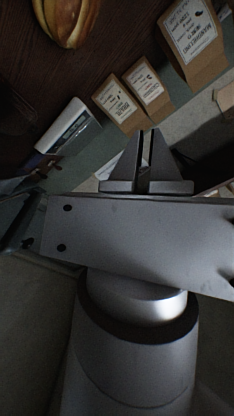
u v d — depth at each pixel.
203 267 0.052
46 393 0.840
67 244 0.073
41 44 0.165
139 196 0.077
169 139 0.574
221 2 0.266
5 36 0.138
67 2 0.119
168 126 0.544
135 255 0.061
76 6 0.123
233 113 0.502
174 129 0.549
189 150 0.598
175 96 0.482
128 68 0.335
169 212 0.059
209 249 0.053
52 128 0.319
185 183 0.065
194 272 0.053
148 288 0.054
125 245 0.063
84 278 0.076
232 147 0.535
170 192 0.066
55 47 0.179
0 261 1.182
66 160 0.656
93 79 0.286
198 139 0.568
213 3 0.273
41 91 0.226
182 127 0.543
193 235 0.055
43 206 0.898
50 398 0.836
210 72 0.301
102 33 0.205
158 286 0.056
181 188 0.065
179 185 0.065
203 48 0.269
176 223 0.058
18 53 0.158
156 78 0.345
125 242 0.063
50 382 0.882
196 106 0.498
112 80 0.310
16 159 0.370
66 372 0.060
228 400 0.488
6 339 0.888
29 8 0.131
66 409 0.053
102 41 0.218
